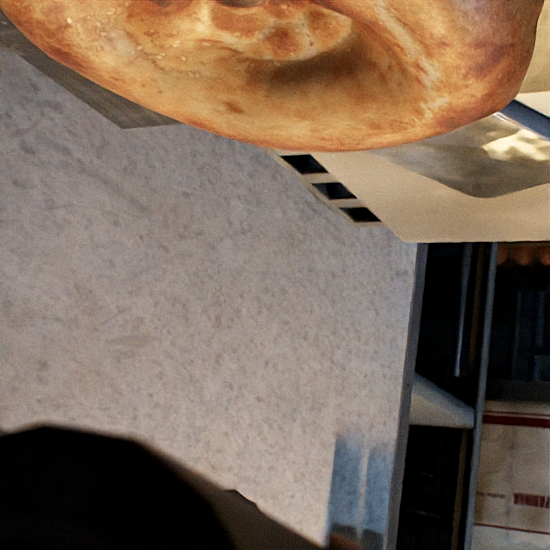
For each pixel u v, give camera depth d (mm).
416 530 7247
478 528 1780
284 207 968
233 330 879
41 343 653
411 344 1290
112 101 539
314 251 1030
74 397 683
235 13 391
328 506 1062
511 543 1758
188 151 813
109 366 719
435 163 791
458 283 1881
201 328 831
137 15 391
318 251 1038
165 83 425
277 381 956
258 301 921
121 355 732
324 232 1052
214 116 441
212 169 847
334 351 1076
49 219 660
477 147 748
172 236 792
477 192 841
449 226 992
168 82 425
